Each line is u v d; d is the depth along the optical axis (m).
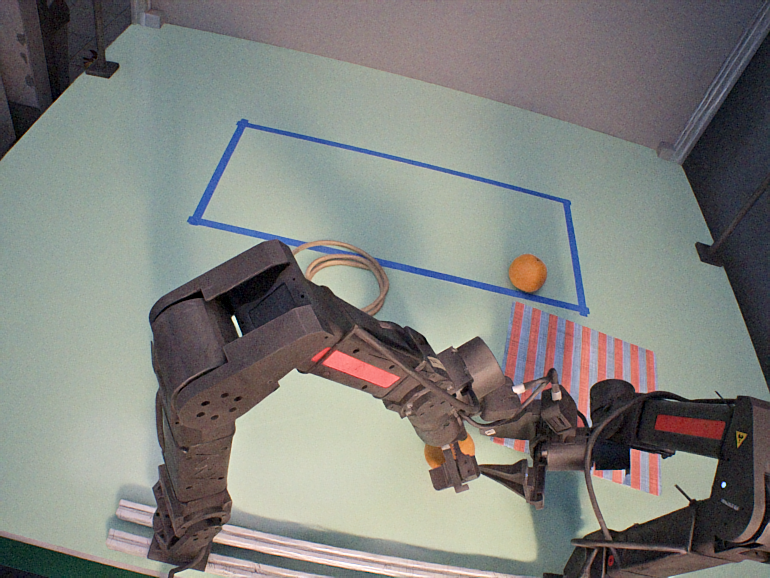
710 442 0.498
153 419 0.777
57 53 2.257
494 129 1.462
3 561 1.074
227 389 0.374
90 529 0.662
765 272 1.411
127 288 0.906
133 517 0.667
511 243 1.183
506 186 1.309
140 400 0.790
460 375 0.623
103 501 0.688
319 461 0.794
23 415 0.731
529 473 0.725
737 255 1.544
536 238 1.213
